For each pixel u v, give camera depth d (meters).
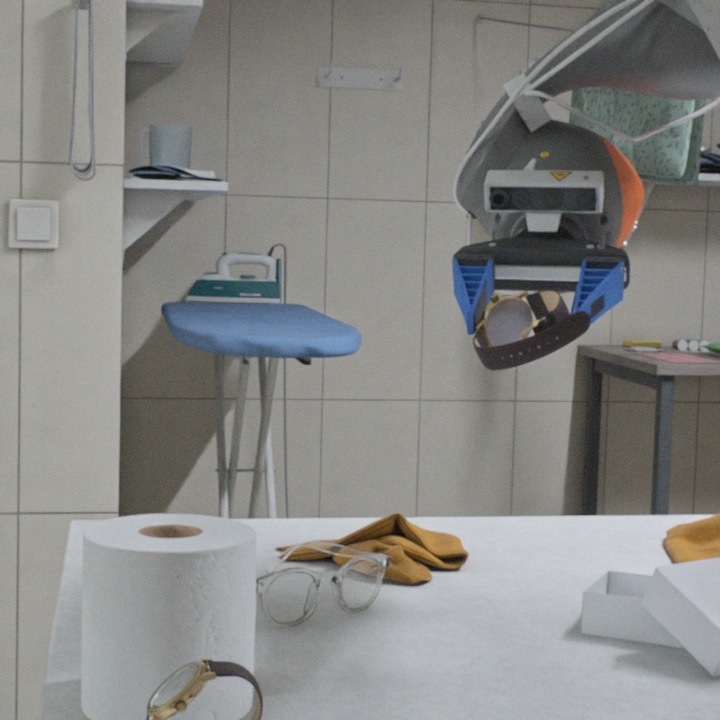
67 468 2.369
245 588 0.832
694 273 4.295
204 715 0.813
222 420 3.419
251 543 0.837
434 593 1.148
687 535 1.333
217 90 3.988
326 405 4.121
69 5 2.307
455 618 1.075
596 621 1.038
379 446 4.160
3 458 2.348
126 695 0.807
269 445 3.393
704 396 4.334
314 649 0.984
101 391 2.368
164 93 3.962
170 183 2.863
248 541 0.833
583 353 4.185
